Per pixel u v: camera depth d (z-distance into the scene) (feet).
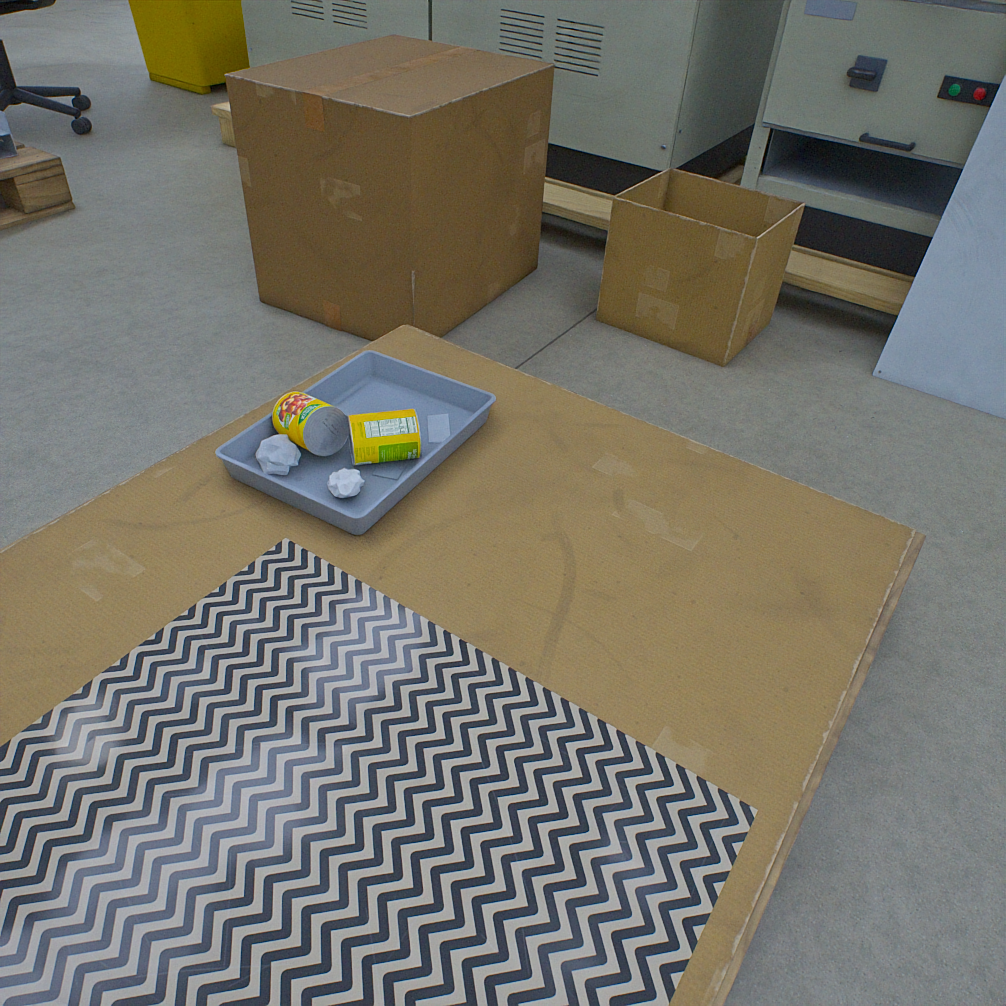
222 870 2.441
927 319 5.713
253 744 2.777
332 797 2.641
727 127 7.876
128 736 2.775
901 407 5.631
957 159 5.795
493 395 4.274
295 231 5.741
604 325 6.347
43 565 3.378
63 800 2.585
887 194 6.537
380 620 3.238
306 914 2.355
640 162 7.143
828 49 5.898
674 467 4.138
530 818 2.621
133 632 3.129
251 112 5.359
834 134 6.161
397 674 3.037
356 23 8.075
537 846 2.550
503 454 4.148
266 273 6.132
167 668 3.003
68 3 15.333
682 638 3.251
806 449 5.175
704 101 7.133
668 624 3.306
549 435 4.300
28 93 9.210
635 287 6.042
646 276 5.940
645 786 2.731
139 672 2.983
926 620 4.067
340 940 2.306
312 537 3.595
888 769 3.392
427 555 3.545
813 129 6.225
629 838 2.586
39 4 8.447
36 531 3.533
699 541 3.709
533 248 6.878
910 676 3.784
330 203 5.437
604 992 2.237
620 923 2.382
